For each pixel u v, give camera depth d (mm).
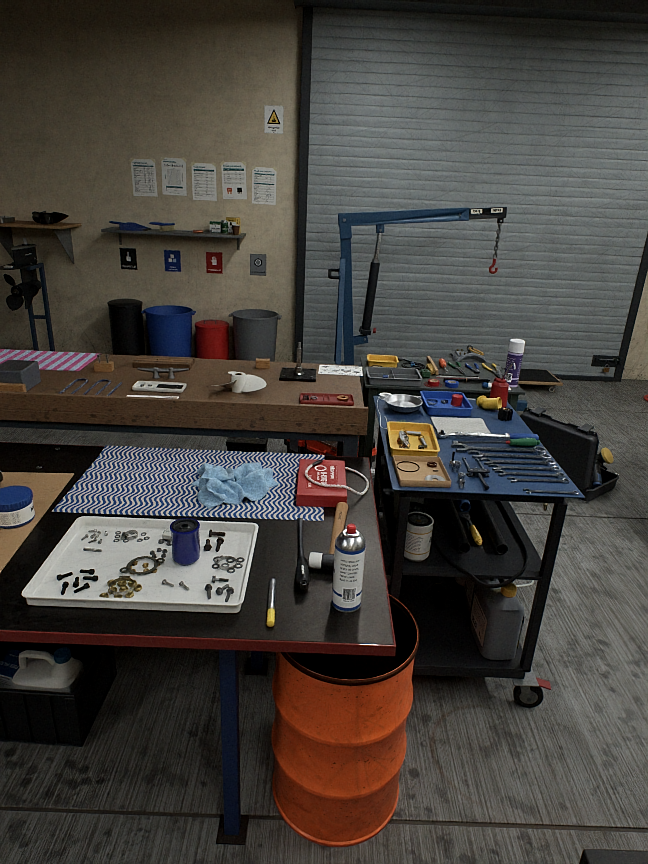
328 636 1231
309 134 4996
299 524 1603
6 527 1533
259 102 4979
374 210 5216
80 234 5387
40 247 5432
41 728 1849
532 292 5478
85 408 2032
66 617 1250
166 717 1987
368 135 4992
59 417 2045
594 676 2239
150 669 2176
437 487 1754
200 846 1610
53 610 1268
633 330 5693
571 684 2198
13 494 1554
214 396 2246
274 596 1322
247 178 5202
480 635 2077
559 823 1712
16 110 5011
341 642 1217
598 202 5181
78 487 1760
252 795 1749
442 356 5712
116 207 5298
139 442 4000
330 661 1847
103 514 1630
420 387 2616
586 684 2201
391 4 4477
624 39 4723
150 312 5487
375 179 5121
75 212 5316
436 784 1807
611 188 5138
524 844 1653
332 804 1567
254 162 5153
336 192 5162
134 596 1315
